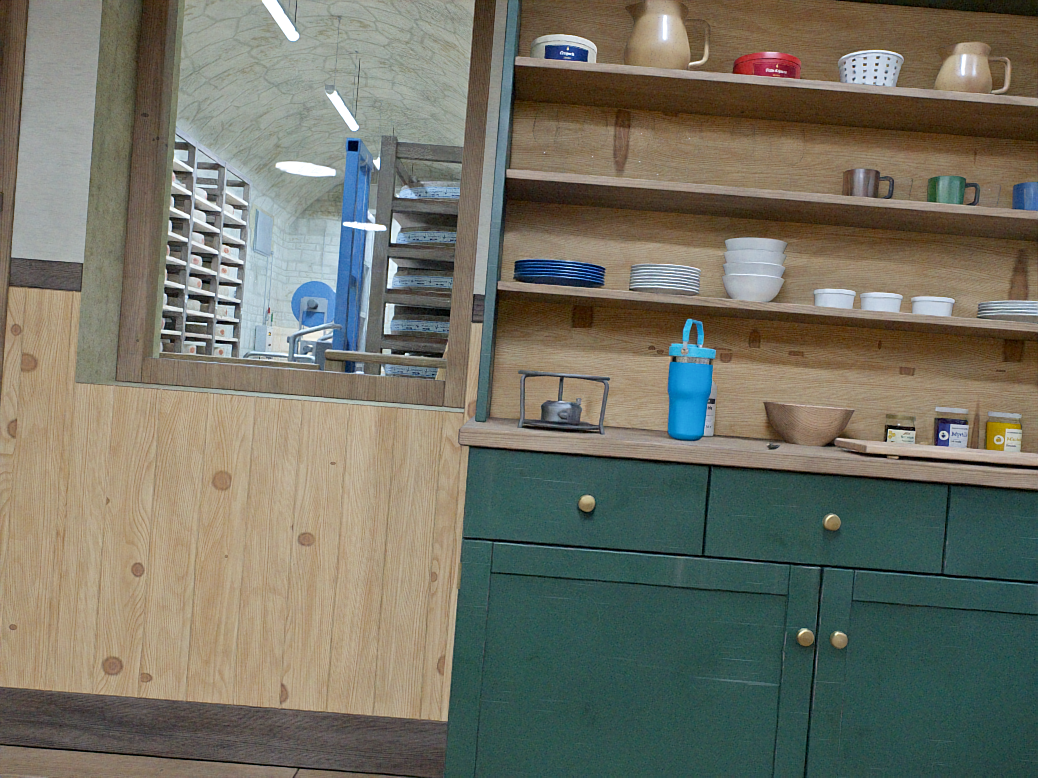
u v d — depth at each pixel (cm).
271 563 220.6
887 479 174.3
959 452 176.9
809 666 174.6
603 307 218.3
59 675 220.9
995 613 175.2
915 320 193.6
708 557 175.4
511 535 174.1
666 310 212.3
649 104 212.5
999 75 217.6
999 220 197.0
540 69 194.1
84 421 220.0
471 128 240.6
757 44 217.4
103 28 220.2
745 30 217.4
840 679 174.6
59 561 220.5
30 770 209.3
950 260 218.3
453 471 220.3
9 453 220.1
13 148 217.7
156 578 220.6
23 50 217.6
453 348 241.4
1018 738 175.5
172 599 220.7
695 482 174.0
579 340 218.4
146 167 240.6
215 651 220.9
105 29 221.3
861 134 217.8
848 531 174.2
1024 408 218.8
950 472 172.3
